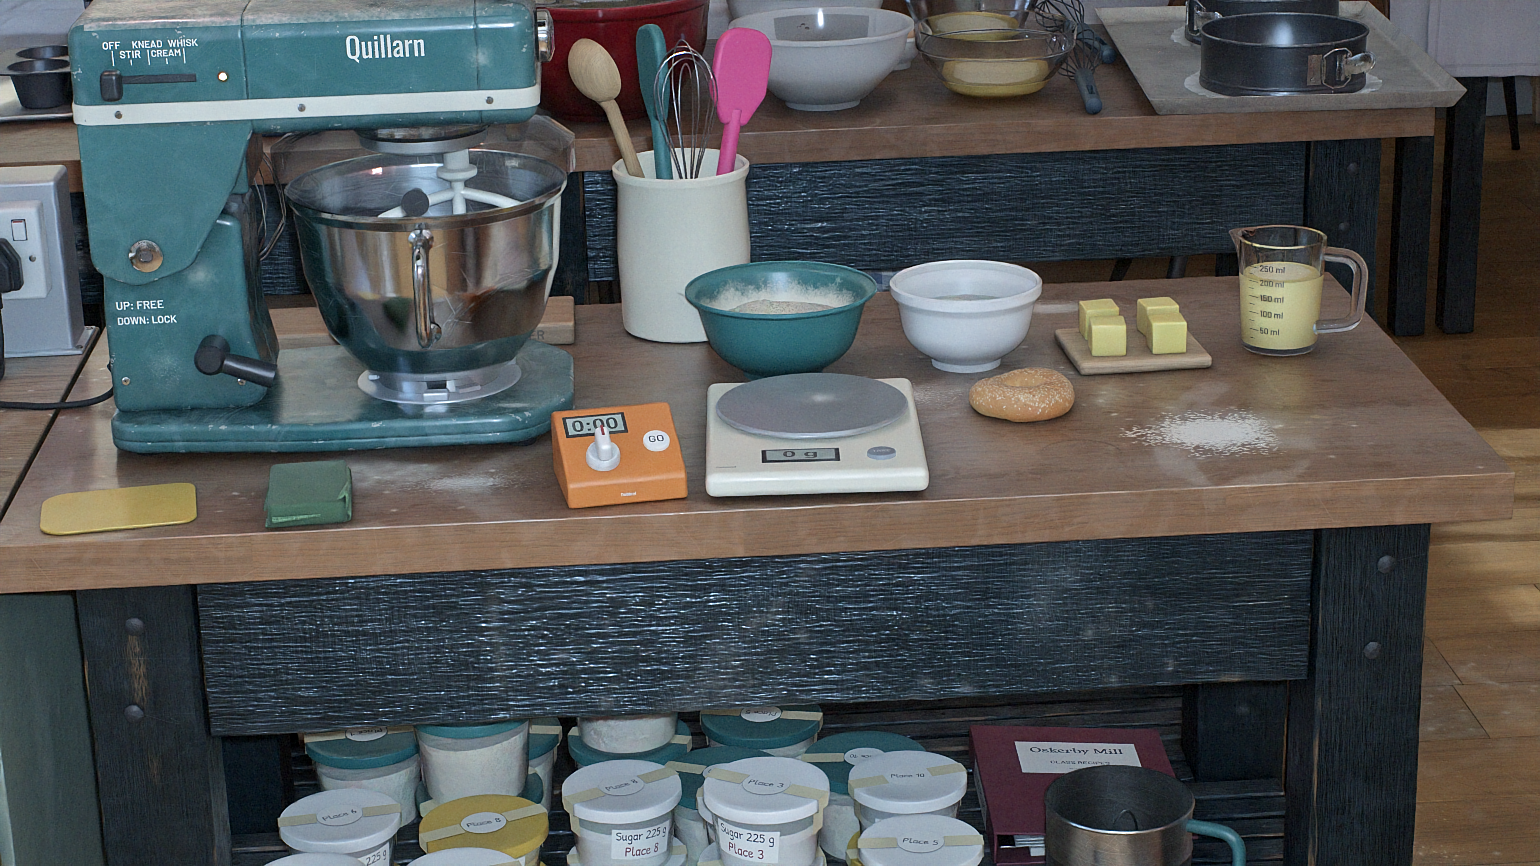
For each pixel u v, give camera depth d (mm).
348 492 2191
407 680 2276
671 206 2560
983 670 2306
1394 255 5668
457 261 2281
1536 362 5522
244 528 2183
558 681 2285
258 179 3384
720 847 2389
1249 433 2327
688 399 2451
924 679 2306
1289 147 3510
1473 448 2280
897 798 2505
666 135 2643
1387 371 2473
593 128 3447
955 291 2566
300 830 2479
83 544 2166
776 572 2267
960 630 2293
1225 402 2405
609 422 2246
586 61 2493
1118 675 2316
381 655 2268
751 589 2270
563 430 2238
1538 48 5391
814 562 2266
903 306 2482
